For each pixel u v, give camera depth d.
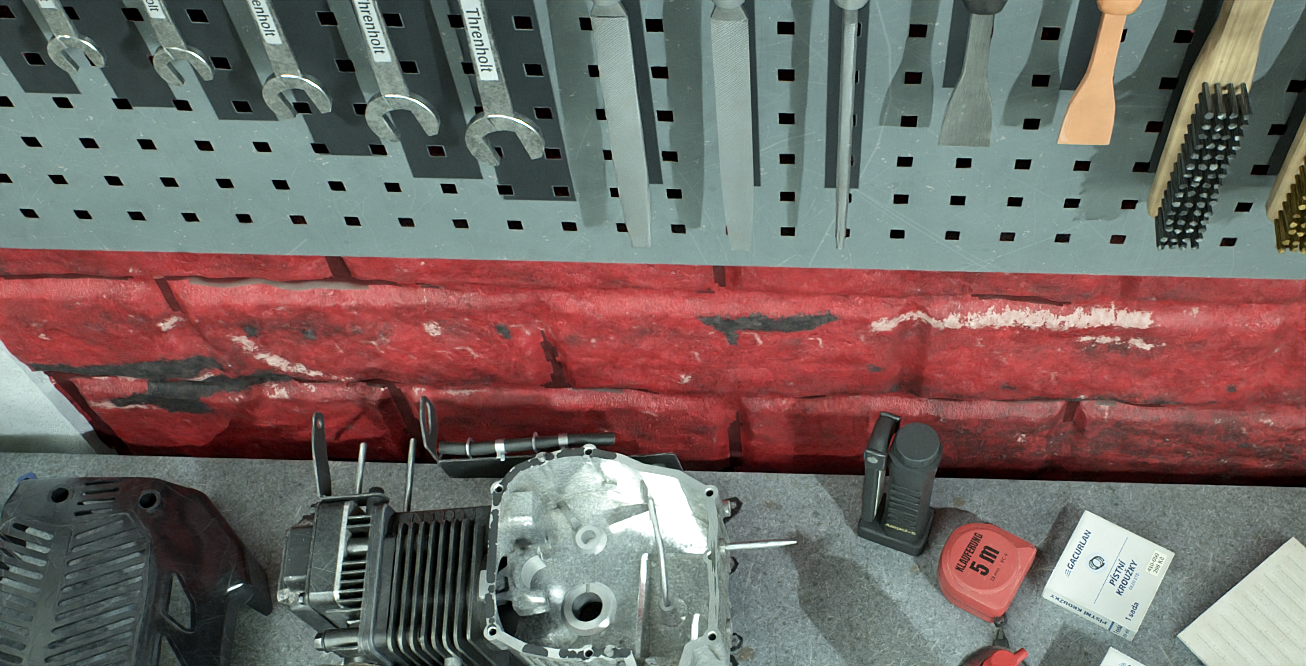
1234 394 1.191
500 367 1.200
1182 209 0.849
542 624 1.127
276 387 1.255
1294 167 0.847
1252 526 1.266
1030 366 1.165
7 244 1.021
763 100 0.865
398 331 1.155
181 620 1.226
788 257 1.004
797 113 0.874
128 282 1.123
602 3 0.742
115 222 0.994
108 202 0.974
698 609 1.116
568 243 0.998
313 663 1.208
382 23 0.770
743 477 1.292
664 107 0.873
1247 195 0.928
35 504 1.158
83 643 1.096
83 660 1.209
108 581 1.122
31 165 0.942
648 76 0.850
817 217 0.963
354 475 1.295
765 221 0.969
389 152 0.919
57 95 0.882
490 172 0.933
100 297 1.128
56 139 0.918
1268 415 1.236
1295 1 0.782
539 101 0.872
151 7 0.764
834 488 1.286
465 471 1.148
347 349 1.179
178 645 1.122
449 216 0.975
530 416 1.271
